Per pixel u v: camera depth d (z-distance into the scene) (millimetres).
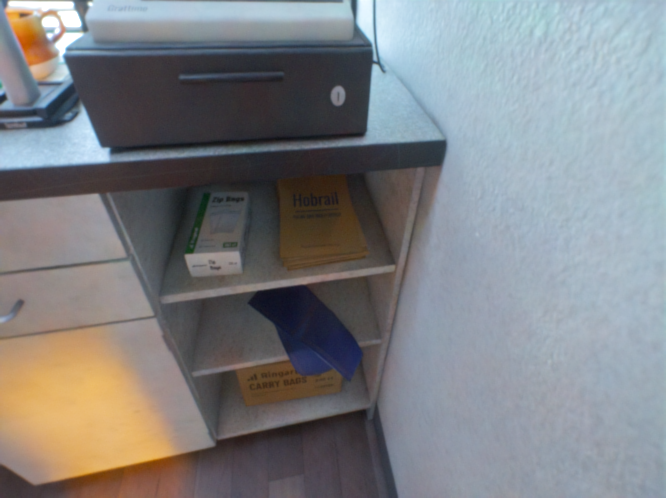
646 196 228
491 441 436
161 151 431
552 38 295
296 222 756
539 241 328
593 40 257
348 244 710
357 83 432
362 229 794
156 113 404
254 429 1008
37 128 461
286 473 1021
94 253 515
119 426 815
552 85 299
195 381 822
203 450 1055
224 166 443
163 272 666
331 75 420
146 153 427
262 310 922
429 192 570
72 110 505
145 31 379
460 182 467
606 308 263
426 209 587
